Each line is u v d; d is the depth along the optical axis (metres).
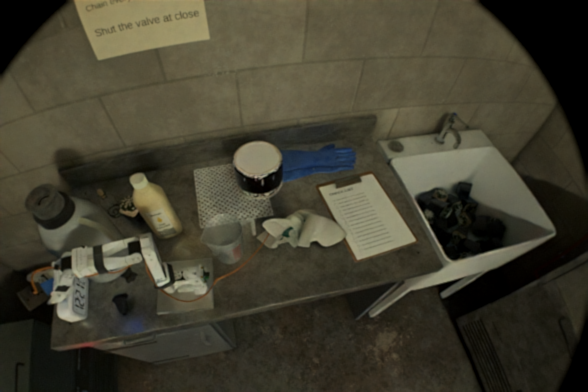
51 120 0.755
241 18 0.654
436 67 0.882
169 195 0.959
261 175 0.797
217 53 0.721
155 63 0.704
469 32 0.769
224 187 0.969
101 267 0.530
